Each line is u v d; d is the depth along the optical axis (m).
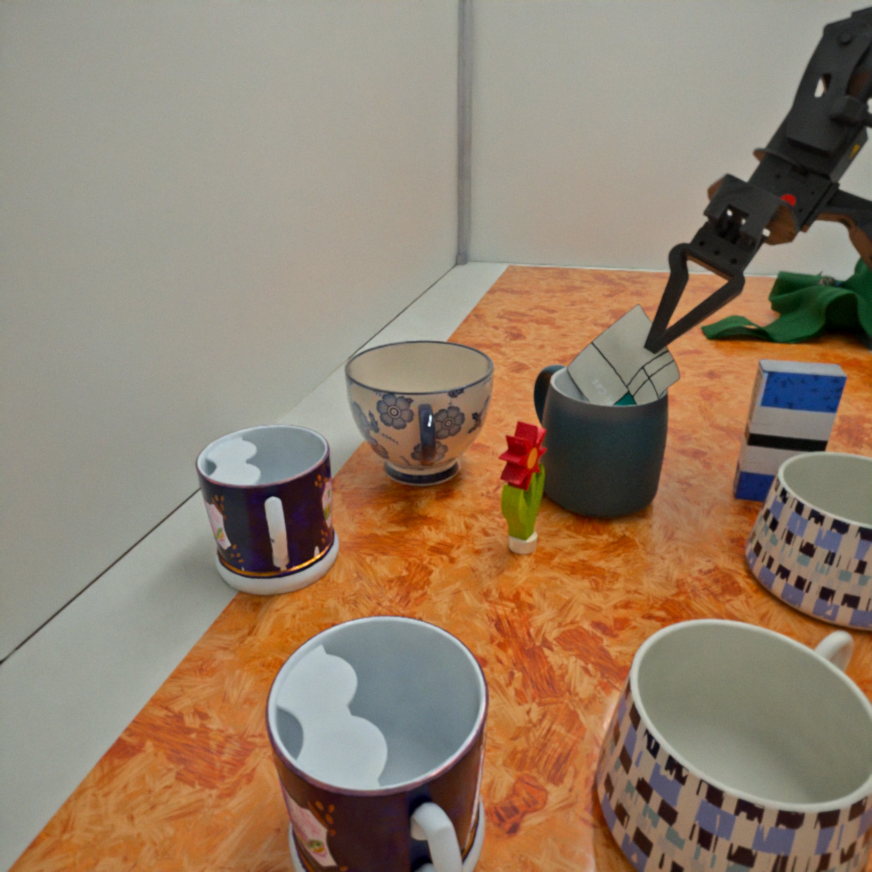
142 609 0.418
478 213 1.261
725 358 0.796
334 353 0.779
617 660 0.372
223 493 0.393
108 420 0.440
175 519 0.508
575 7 1.073
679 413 0.660
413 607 0.414
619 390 0.516
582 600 0.417
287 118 0.616
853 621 0.382
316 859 0.247
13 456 0.372
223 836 0.286
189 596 0.428
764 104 1.059
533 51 1.117
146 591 0.433
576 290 1.090
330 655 0.273
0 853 0.282
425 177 1.035
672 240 1.186
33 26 0.354
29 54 0.354
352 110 0.750
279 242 0.628
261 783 0.308
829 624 0.394
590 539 0.474
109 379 0.437
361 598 0.422
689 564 0.447
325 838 0.232
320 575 0.438
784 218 0.407
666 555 0.456
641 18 1.055
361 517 0.505
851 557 0.372
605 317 0.953
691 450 0.591
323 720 0.245
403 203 0.951
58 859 0.279
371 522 0.498
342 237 0.763
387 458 0.526
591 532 0.482
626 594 0.421
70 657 0.382
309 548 0.426
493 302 1.034
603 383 0.522
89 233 0.407
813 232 1.119
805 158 0.421
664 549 0.462
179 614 0.413
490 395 0.518
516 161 1.201
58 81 0.373
